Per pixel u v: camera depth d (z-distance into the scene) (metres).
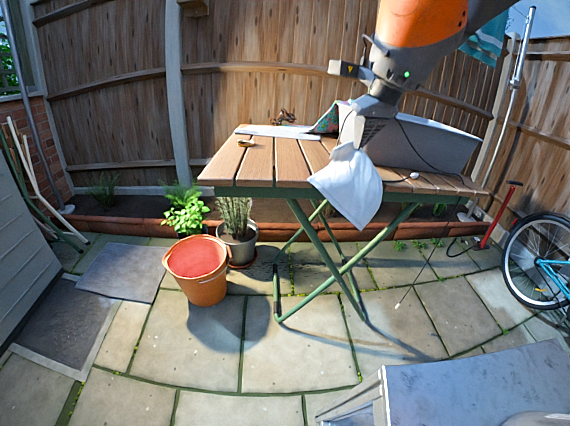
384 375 0.214
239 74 1.175
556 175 0.828
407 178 0.432
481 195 0.438
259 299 0.947
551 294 0.780
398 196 0.478
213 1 0.901
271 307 0.915
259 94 1.249
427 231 1.388
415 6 0.169
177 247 0.875
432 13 0.164
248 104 1.281
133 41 0.947
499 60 1.064
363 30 1.046
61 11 0.668
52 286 0.735
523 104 1.022
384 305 0.936
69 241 0.889
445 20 0.166
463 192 0.428
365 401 0.236
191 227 0.987
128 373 0.544
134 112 1.206
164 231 1.228
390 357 0.703
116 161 1.379
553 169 0.851
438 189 0.420
